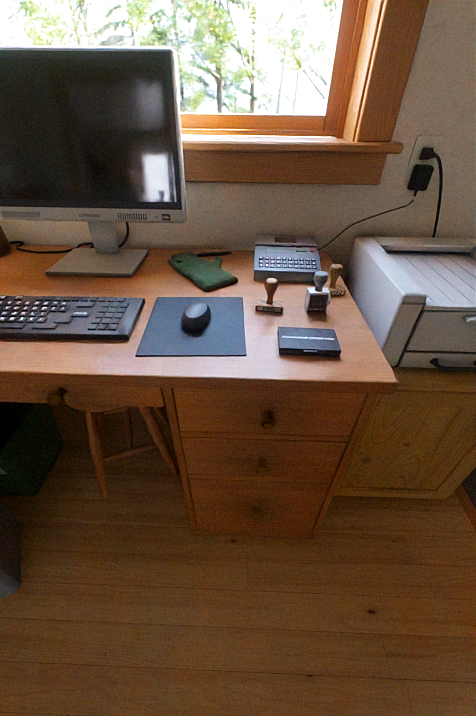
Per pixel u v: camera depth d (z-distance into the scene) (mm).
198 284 749
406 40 667
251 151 785
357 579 910
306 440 659
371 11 692
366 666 768
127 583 897
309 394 563
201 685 740
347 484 1007
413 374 724
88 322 598
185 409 601
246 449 681
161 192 758
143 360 536
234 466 726
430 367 719
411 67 706
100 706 712
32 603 859
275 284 628
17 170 742
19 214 796
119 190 758
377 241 852
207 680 746
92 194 765
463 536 1005
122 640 801
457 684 745
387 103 734
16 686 735
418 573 924
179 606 857
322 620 836
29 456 1030
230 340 580
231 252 936
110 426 1338
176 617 838
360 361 540
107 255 881
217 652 785
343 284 779
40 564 932
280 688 737
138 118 680
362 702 721
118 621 830
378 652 788
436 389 704
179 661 771
